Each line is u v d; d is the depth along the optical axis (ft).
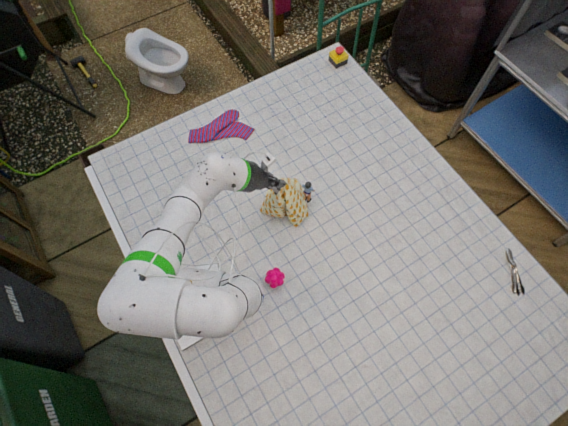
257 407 4.257
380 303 4.734
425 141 5.717
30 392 4.721
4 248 6.307
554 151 8.093
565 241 7.724
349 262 4.946
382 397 4.306
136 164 5.525
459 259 4.971
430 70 8.835
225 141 5.696
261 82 6.163
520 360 4.474
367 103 6.002
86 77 9.830
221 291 2.730
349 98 6.040
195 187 3.704
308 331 4.593
